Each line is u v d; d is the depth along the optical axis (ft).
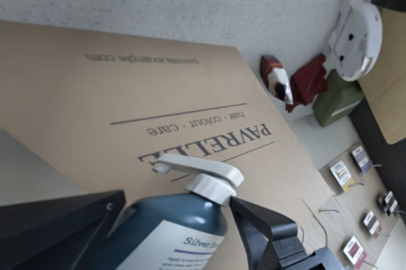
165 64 0.445
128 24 0.390
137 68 0.405
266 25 0.603
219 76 0.541
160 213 0.247
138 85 0.400
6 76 0.285
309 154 1.703
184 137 0.445
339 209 1.822
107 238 0.217
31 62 0.304
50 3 0.306
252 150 0.574
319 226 1.605
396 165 2.176
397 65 1.041
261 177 0.580
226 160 0.509
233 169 0.374
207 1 0.442
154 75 0.425
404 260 2.762
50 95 0.312
